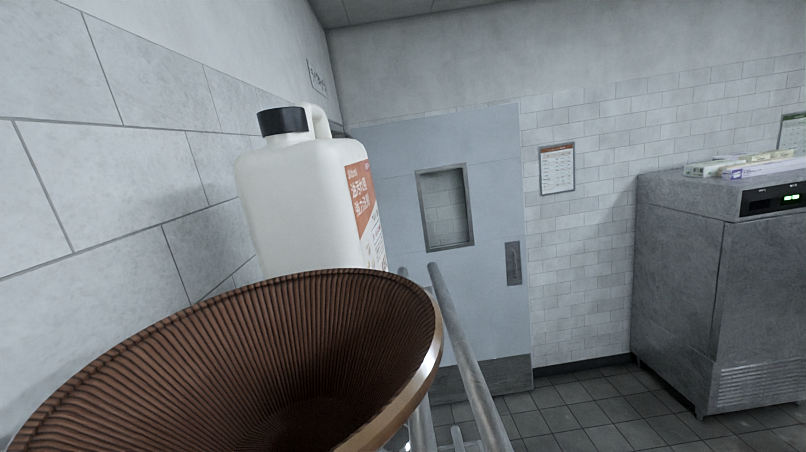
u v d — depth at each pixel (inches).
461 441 25.00
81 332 9.83
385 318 10.13
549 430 84.93
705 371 75.45
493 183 80.46
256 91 26.97
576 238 90.72
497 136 77.43
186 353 9.77
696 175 74.26
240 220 20.73
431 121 75.94
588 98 80.78
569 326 98.34
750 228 63.99
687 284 76.50
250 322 11.14
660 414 84.49
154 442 7.77
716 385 74.68
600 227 90.19
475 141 77.55
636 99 81.40
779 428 76.46
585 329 98.90
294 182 12.55
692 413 83.40
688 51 78.98
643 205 86.20
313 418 9.87
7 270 8.26
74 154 10.52
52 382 8.85
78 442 6.55
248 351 10.76
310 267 13.50
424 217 82.11
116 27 13.13
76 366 9.53
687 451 74.65
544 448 80.49
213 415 9.34
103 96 11.98
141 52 14.31
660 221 81.43
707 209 68.52
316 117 16.35
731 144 85.68
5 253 8.28
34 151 9.34
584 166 85.34
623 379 97.18
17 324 8.29
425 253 84.80
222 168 19.56
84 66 11.40
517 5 74.52
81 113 10.99
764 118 84.25
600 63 78.74
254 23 29.18
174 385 9.09
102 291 10.71
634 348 99.24
